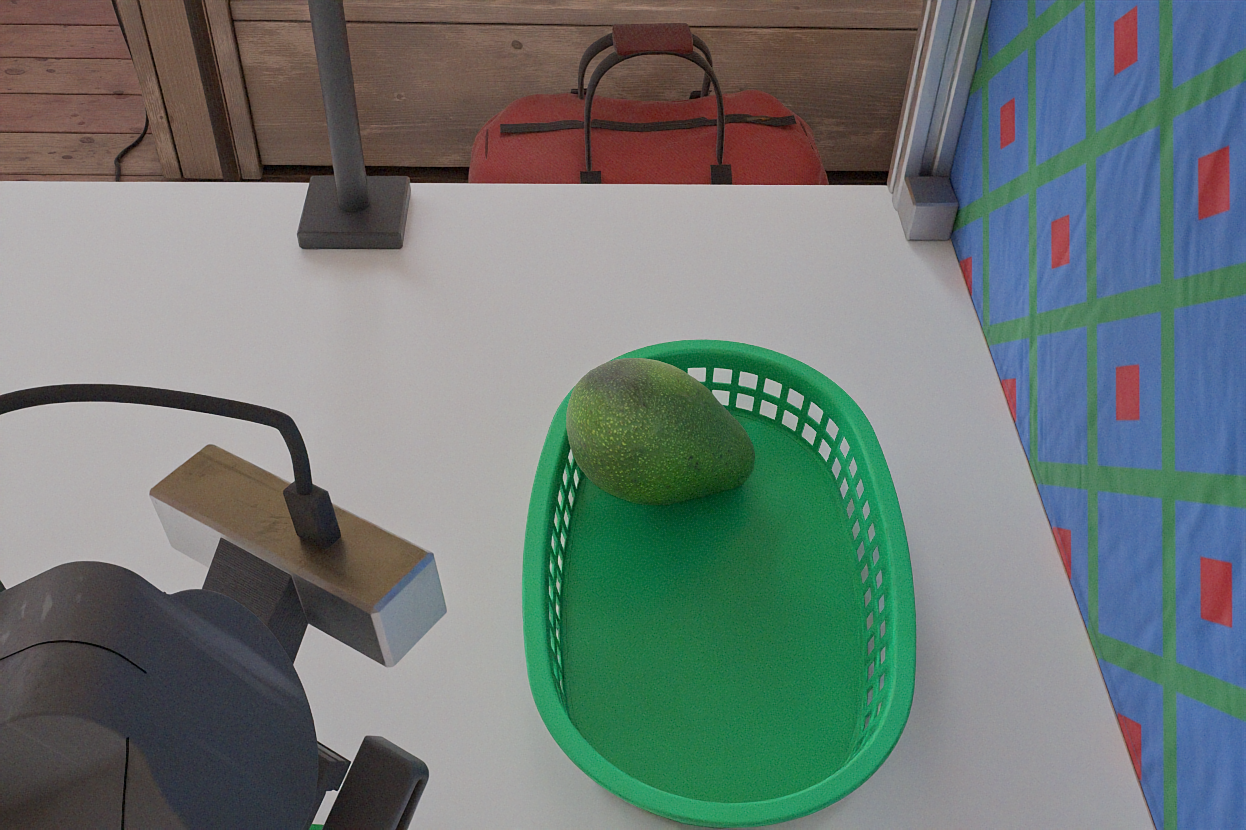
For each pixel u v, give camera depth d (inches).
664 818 19.89
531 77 74.50
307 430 25.62
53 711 9.01
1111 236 21.58
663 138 67.33
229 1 71.08
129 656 9.66
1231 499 17.68
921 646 22.30
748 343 27.83
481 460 25.17
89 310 28.04
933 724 21.20
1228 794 17.78
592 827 19.75
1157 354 19.90
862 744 20.18
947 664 22.05
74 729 9.15
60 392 12.16
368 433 25.61
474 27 72.24
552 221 30.78
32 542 23.42
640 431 22.13
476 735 20.83
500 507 24.31
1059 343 23.90
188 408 12.55
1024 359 25.74
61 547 23.36
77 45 90.36
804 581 23.19
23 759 9.35
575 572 23.20
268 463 24.96
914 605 21.26
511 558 23.45
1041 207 24.79
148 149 81.42
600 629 22.32
